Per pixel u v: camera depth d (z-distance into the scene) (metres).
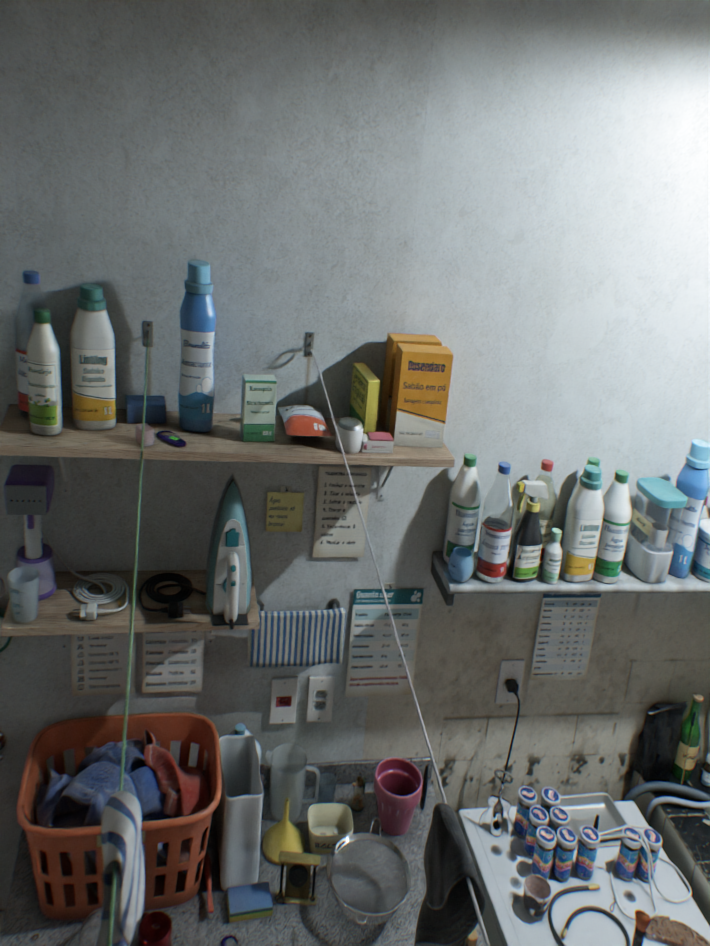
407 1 1.887
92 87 1.815
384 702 2.474
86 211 1.888
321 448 1.981
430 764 2.567
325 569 2.294
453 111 1.979
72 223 1.890
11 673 2.203
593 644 2.561
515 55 1.969
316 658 2.313
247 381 1.916
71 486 2.077
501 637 2.485
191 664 2.294
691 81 2.075
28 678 2.217
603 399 2.302
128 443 1.877
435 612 2.410
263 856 2.274
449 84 1.959
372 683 2.435
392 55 1.915
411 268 2.076
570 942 2.213
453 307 2.130
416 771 2.411
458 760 2.596
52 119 1.819
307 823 2.385
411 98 1.952
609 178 2.108
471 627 2.452
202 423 1.964
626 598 2.531
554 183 2.083
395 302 2.096
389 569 2.335
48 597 2.040
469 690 2.522
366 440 1.983
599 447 2.347
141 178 1.889
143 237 1.928
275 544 2.239
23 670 2.207
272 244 1.990
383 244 2.044
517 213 2.088
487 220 2.077
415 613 2.391
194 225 1.942
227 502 1.989
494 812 2.457
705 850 2.480
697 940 2.257
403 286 2.087
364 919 2.067
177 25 1.810
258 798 2.101
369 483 2.232
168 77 1.837
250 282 2.008
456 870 0.968
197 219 1.939
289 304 2.043
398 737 2.524
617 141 2.083
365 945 2.090
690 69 2.065
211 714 2.366
